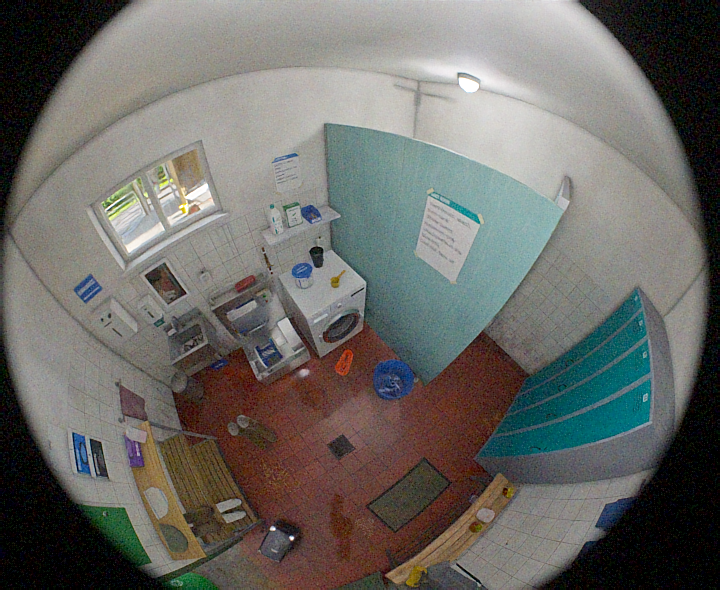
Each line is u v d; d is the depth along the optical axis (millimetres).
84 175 389
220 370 2041
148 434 707
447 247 1015
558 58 137
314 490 1285
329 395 1955
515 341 1912
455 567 407
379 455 1539
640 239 481
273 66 738
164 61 201
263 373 1849
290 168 1374
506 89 718
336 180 1542
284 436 1637
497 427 1565
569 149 756
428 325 1450
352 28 337
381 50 570
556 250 1206
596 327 996
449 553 548
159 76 273
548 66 205
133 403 904
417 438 1633
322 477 1382
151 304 1098
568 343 1303
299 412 1819
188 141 800
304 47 499
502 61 344
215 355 1884
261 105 939
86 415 379
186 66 316
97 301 766
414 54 571
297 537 906
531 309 1618
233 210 1292
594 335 958
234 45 314
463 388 1944
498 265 805
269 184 1354
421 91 1423
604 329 843
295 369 2133
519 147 1093
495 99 1001
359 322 2271
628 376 368
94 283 708
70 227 429
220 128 882
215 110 786
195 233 1184
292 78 911
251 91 835
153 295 1151
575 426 575
